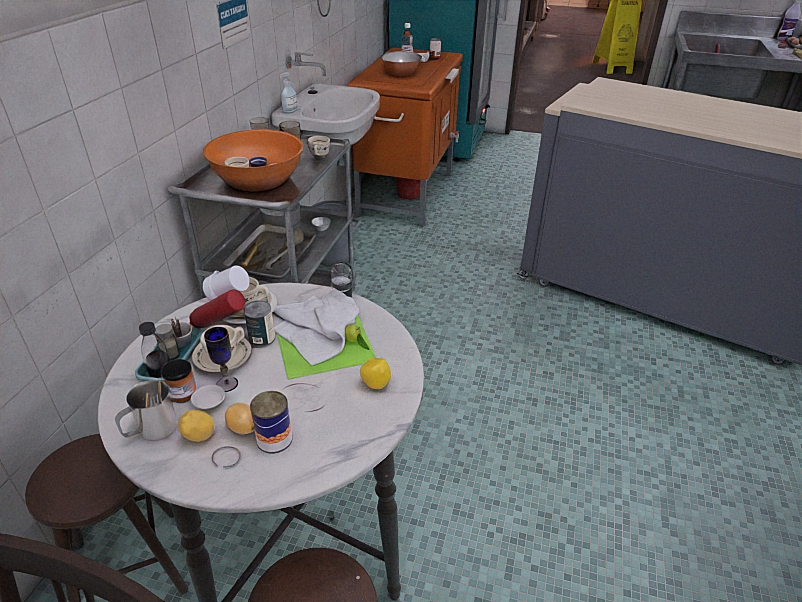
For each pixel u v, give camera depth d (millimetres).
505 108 4658
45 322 1631
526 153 4462
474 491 2070
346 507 2010
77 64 1581
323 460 1239
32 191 1516
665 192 2474
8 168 1438
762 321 2528
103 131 1712
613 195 2599
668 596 1785
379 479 1429
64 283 1672
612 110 2483
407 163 3329
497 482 2101
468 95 4005
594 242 2760
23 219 1505
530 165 4288
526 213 3705
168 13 1888
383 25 3902
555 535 1940
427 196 3868
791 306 2434
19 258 1514
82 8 1571
